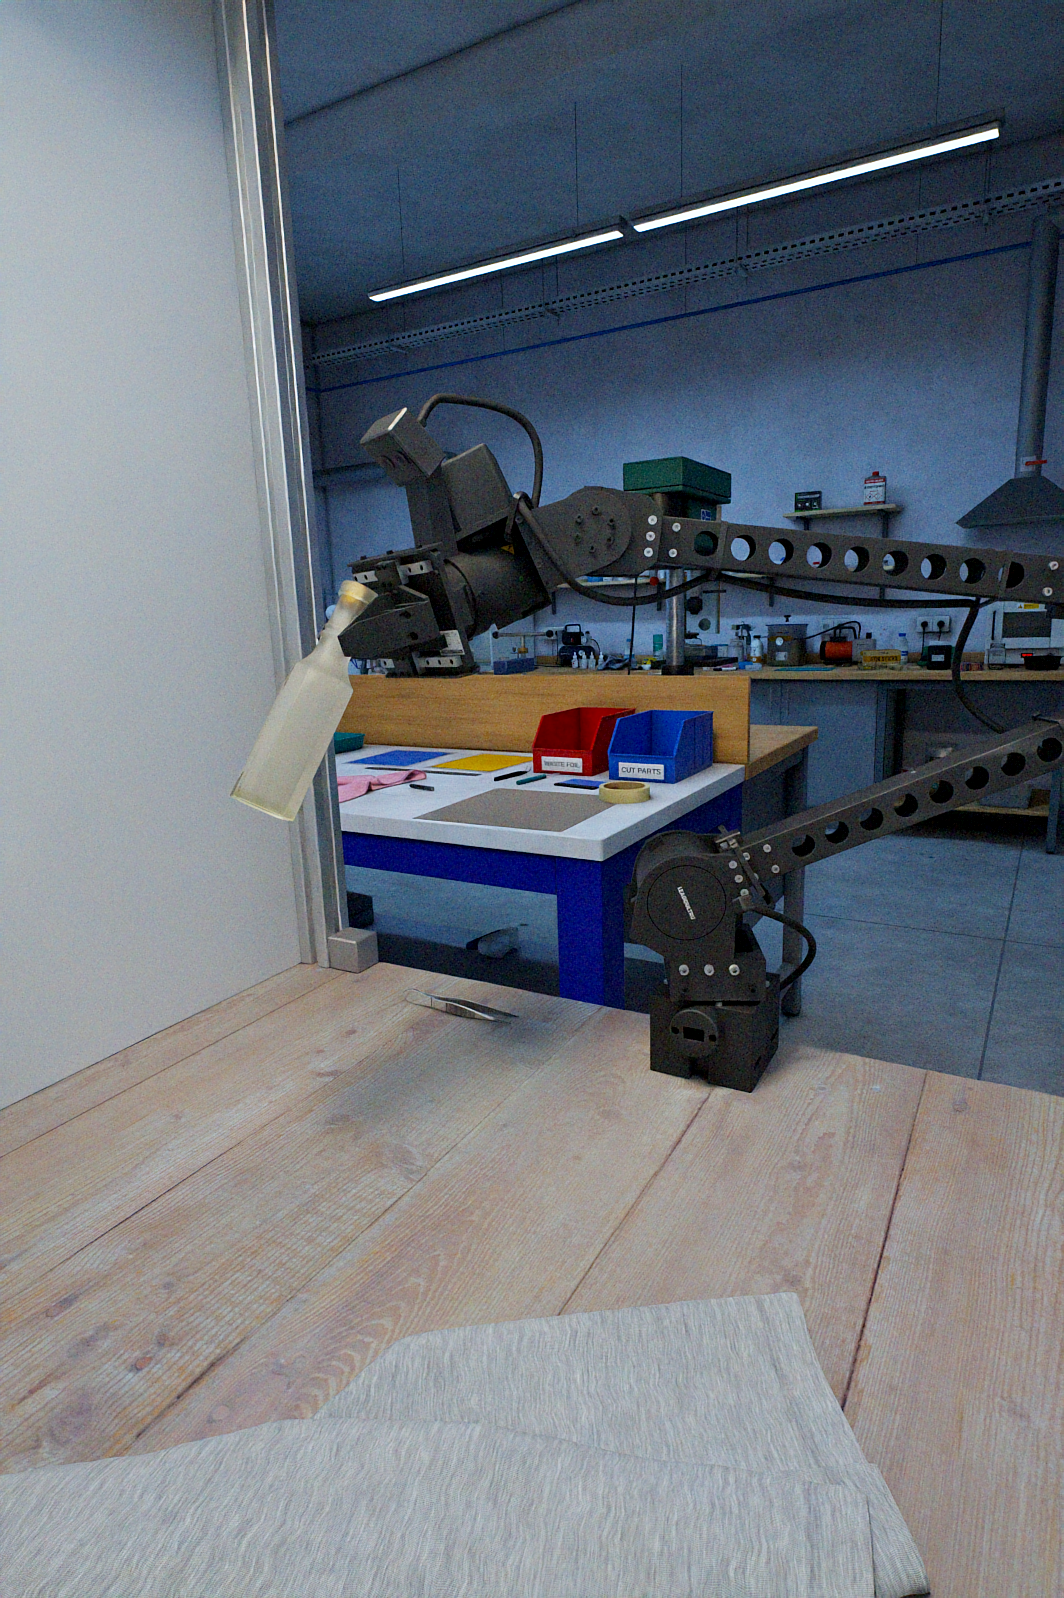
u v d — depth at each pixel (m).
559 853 1.467
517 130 4.252
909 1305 0.479
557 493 6.184
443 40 3.570
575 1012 0.844
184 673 0.829
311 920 0.980
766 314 5.286
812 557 5.424
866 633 5.171
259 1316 0.487
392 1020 0.841
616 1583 0.335
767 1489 0.366
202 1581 0.323
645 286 5.368
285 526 0.879
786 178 3.593
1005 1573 0.345
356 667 6.047
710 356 5.493
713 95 4.020
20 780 0.702
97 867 0.766
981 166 4.629
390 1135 0.653
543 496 6.242
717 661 2.315
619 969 1.530
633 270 5.625
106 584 0.754
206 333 0.823
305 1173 0.612
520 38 3.504
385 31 3.503
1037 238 4.339
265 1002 0.891
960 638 0.703
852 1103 0.674
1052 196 4.355
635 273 5.623
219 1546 0.335
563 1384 0.429
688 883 0.674
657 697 2.144
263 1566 0.328
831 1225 0.542
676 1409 0.416
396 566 0.607
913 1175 0.587
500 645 6.099
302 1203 0.580
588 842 1.435
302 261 5.703
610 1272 0.510
